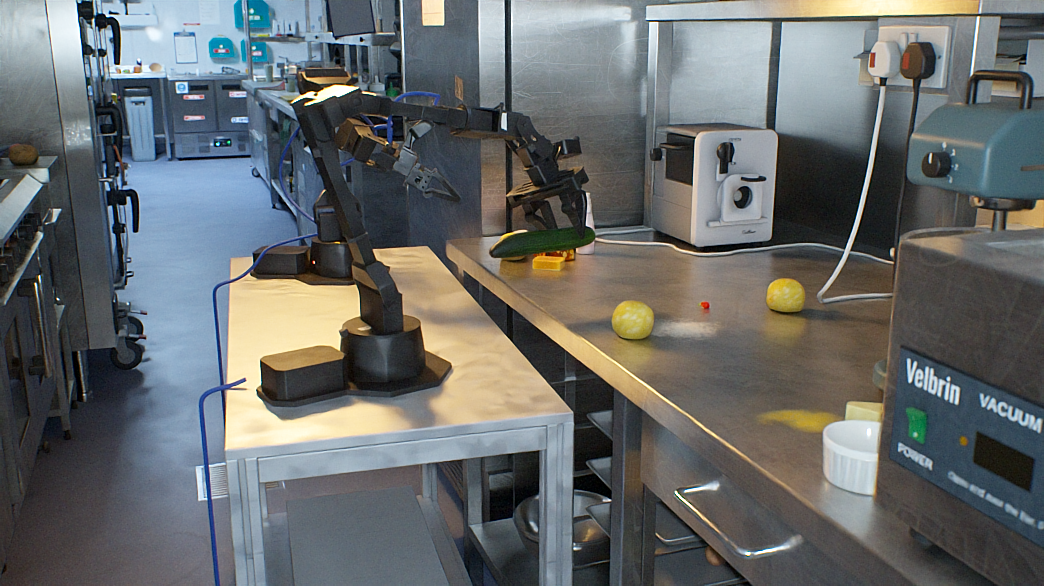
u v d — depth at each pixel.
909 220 2.009
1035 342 0.736
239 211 7.625
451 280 2.156
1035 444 0.740
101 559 2.622
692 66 2.329
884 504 0.915
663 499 1.335
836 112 2.196
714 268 1.937
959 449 0.814
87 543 2.703
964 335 0.802
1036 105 1.137
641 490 1.473
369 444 1.341
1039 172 1.090
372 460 1.350
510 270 1.925
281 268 2.179
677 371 1.356
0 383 2.406
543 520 1.472
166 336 4.523
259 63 11.250
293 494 2.983
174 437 3.402
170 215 7.467
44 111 3.421
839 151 2.198
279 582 2.232
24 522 2.820
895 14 1.468
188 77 10.367
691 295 1.741
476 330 1.797
